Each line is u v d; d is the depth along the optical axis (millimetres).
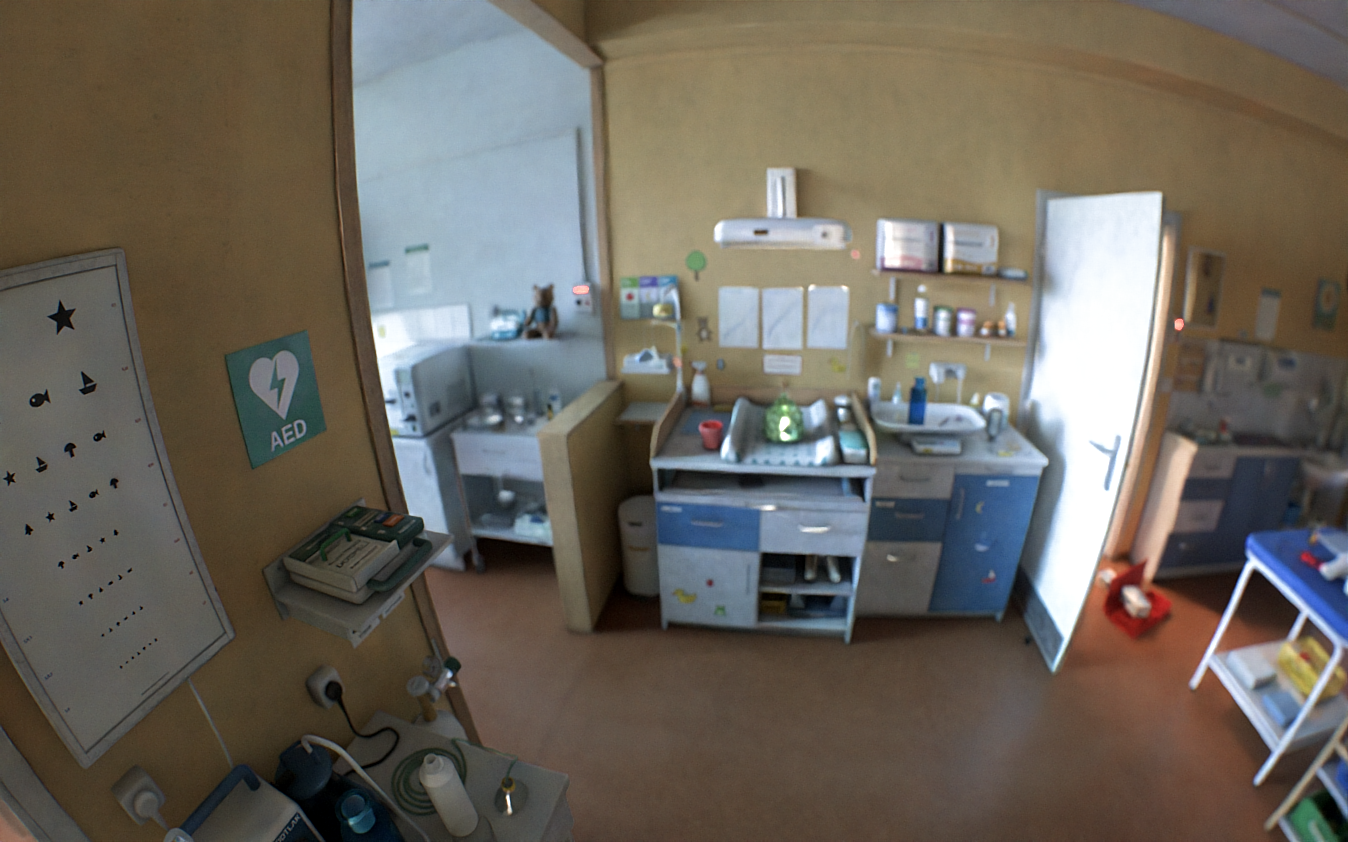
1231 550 1988
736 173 2415
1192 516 2021
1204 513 1992
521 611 2633
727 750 1790
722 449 2247
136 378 465
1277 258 1672
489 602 2699
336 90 816
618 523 2663
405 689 1123
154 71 442
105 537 413
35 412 320
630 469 3065
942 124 2094
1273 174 1540
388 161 2791
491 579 2903
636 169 2515
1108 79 1742
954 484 2070
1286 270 1665
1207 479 1939
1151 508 2282
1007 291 2262
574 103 2464
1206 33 1295
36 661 290
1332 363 1660
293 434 824
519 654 2323
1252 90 1288
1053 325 2081
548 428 2209
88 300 384
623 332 2810
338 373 943
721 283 2609
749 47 2175
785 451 2129
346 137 871
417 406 2581
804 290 2524
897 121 2147
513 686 2125
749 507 2112
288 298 797
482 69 2492
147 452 485
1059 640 1832
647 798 1603
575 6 1932
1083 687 1720
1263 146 1518
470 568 3006
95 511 401
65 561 352
